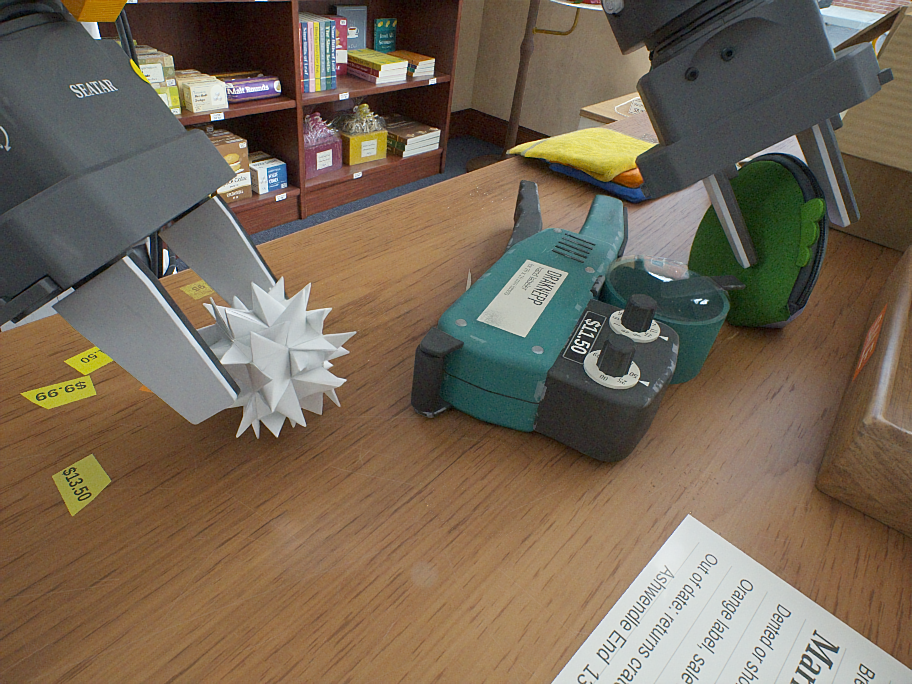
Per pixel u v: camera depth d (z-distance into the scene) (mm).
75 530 211
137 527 215
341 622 196
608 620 207
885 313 344
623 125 726
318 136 2136
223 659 183
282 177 2040
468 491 245
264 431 258
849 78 288
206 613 193
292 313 240
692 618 211
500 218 466
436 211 462
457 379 269
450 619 201
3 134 166
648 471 267
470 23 2813
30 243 163
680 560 230
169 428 253
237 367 230
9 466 229
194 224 258
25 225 162
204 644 185
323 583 206
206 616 192
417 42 2461
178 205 206
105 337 198
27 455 234
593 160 529
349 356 306
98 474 230
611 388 245
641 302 272
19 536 207
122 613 190
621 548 232
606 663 195
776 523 252
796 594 225
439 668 188
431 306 353
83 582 197
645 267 350
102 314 194
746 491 265
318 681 181
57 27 186
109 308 193
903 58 439
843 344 376
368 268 380
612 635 203
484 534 230
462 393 272
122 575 200
